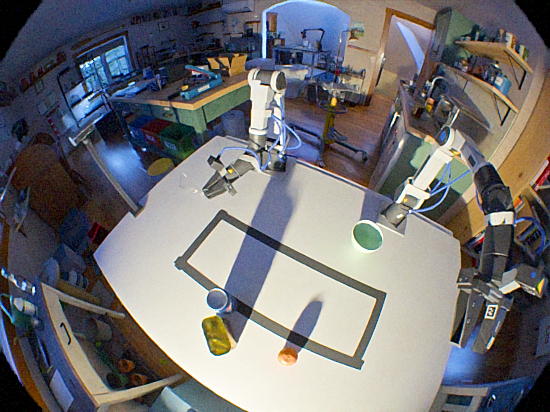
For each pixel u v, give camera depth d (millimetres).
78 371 186
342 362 371
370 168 1960
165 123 1871
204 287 497
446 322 393
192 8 2581
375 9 1650
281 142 666
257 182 760
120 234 579
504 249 114
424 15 1241
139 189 1682
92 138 2611
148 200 689
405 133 921
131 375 536
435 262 541
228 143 932
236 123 1609
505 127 436
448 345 337
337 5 1895
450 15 522
